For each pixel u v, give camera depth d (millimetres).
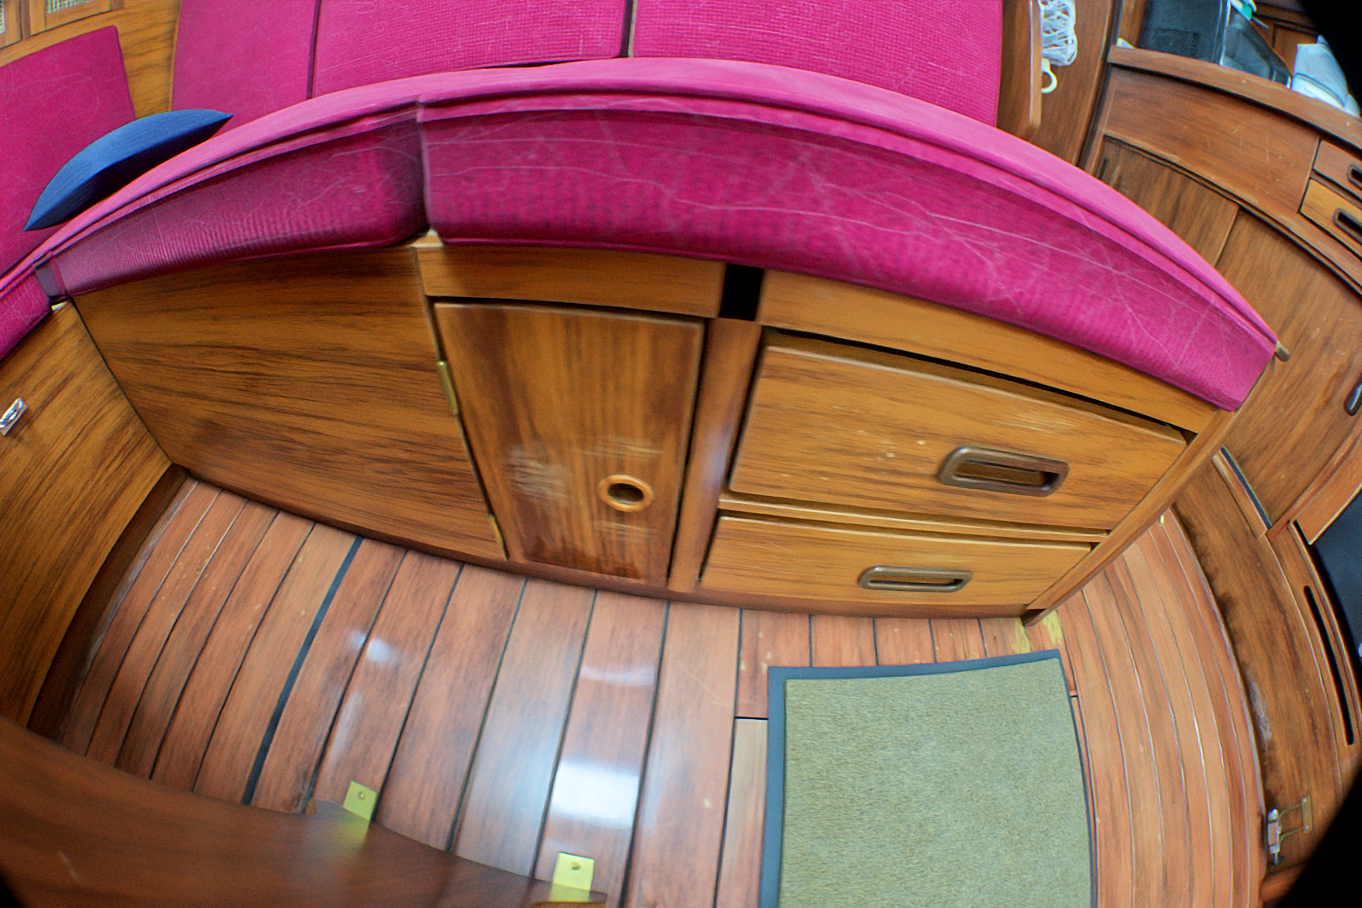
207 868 59
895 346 207
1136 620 393
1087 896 155
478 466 335
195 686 303
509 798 305
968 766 303
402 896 129
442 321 236
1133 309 142
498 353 247
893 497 284
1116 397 192
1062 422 215
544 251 201
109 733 213
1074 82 670
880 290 189
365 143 156
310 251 195
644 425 270
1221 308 116
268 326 253
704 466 288
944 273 161
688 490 306
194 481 505
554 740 348
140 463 401
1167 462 212
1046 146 872
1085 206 122
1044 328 167
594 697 381
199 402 335
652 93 136
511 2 458
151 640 319
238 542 447
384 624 409
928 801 286
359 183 168
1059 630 406
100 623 303
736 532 333
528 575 465
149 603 352
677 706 378
